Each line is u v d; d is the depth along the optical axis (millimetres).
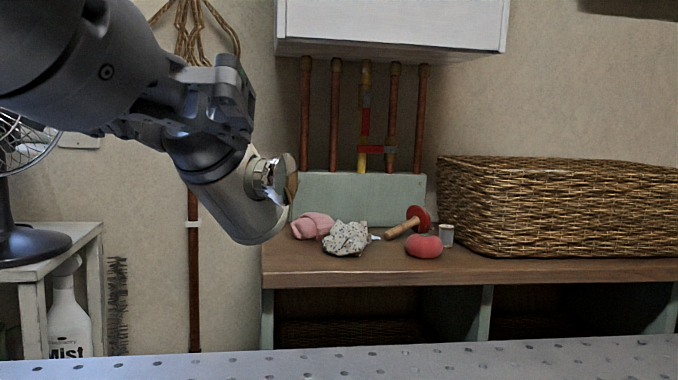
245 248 1161
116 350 1155
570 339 808
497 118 1204
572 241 930
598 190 907
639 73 1244
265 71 1093
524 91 1202
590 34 1203
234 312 1186
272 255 884
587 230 932
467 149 1206
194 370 664
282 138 1127
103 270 1116
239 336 1199
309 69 1037
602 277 900
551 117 1227
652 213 941
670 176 926
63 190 1069
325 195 1093
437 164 1117
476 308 927
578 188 905
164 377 643
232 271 1166
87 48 201
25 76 186
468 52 886
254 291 1184
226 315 1184
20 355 1121
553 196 902
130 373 649
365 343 1215
